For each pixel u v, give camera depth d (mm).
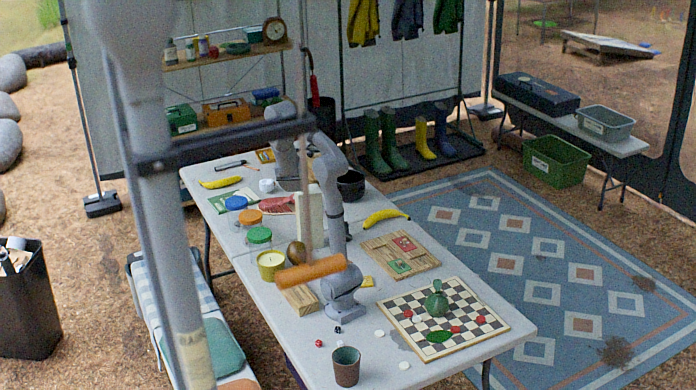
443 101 4788
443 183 3974
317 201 1994
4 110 5116
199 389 759
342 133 4234
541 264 3156
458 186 3932
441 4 4131
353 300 1768
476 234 3436
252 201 2349
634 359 2501
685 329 2639
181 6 3626
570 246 3289
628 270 3067
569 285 2988
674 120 3363
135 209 717
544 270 3109
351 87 4371
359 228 2179
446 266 1962
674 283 2945
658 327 2668
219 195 2399
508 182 3957
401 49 4436
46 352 2612
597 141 3474
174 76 3770
